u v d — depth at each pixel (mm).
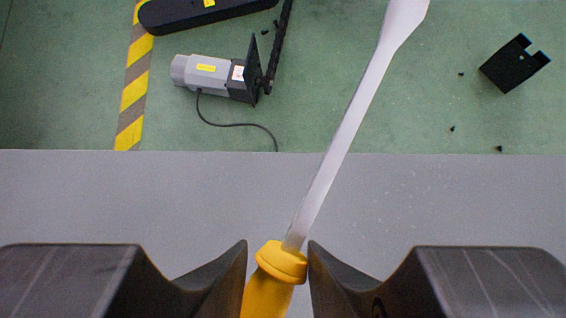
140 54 983
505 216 235
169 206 246
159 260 237
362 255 233
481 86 917
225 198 246
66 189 253
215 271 98
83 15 1026
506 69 853
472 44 949
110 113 943
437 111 905
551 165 242
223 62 867
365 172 247
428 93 919
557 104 896
